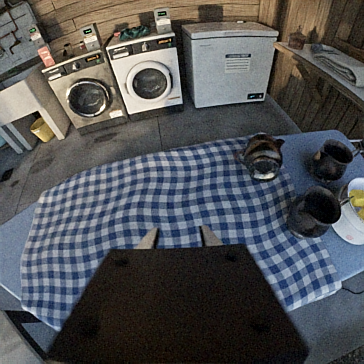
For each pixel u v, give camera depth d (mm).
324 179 346
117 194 395
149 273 71
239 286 60
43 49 1161
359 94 533
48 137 2019
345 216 262
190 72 1757
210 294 57
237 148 432
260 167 344
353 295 836
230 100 1917
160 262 78
